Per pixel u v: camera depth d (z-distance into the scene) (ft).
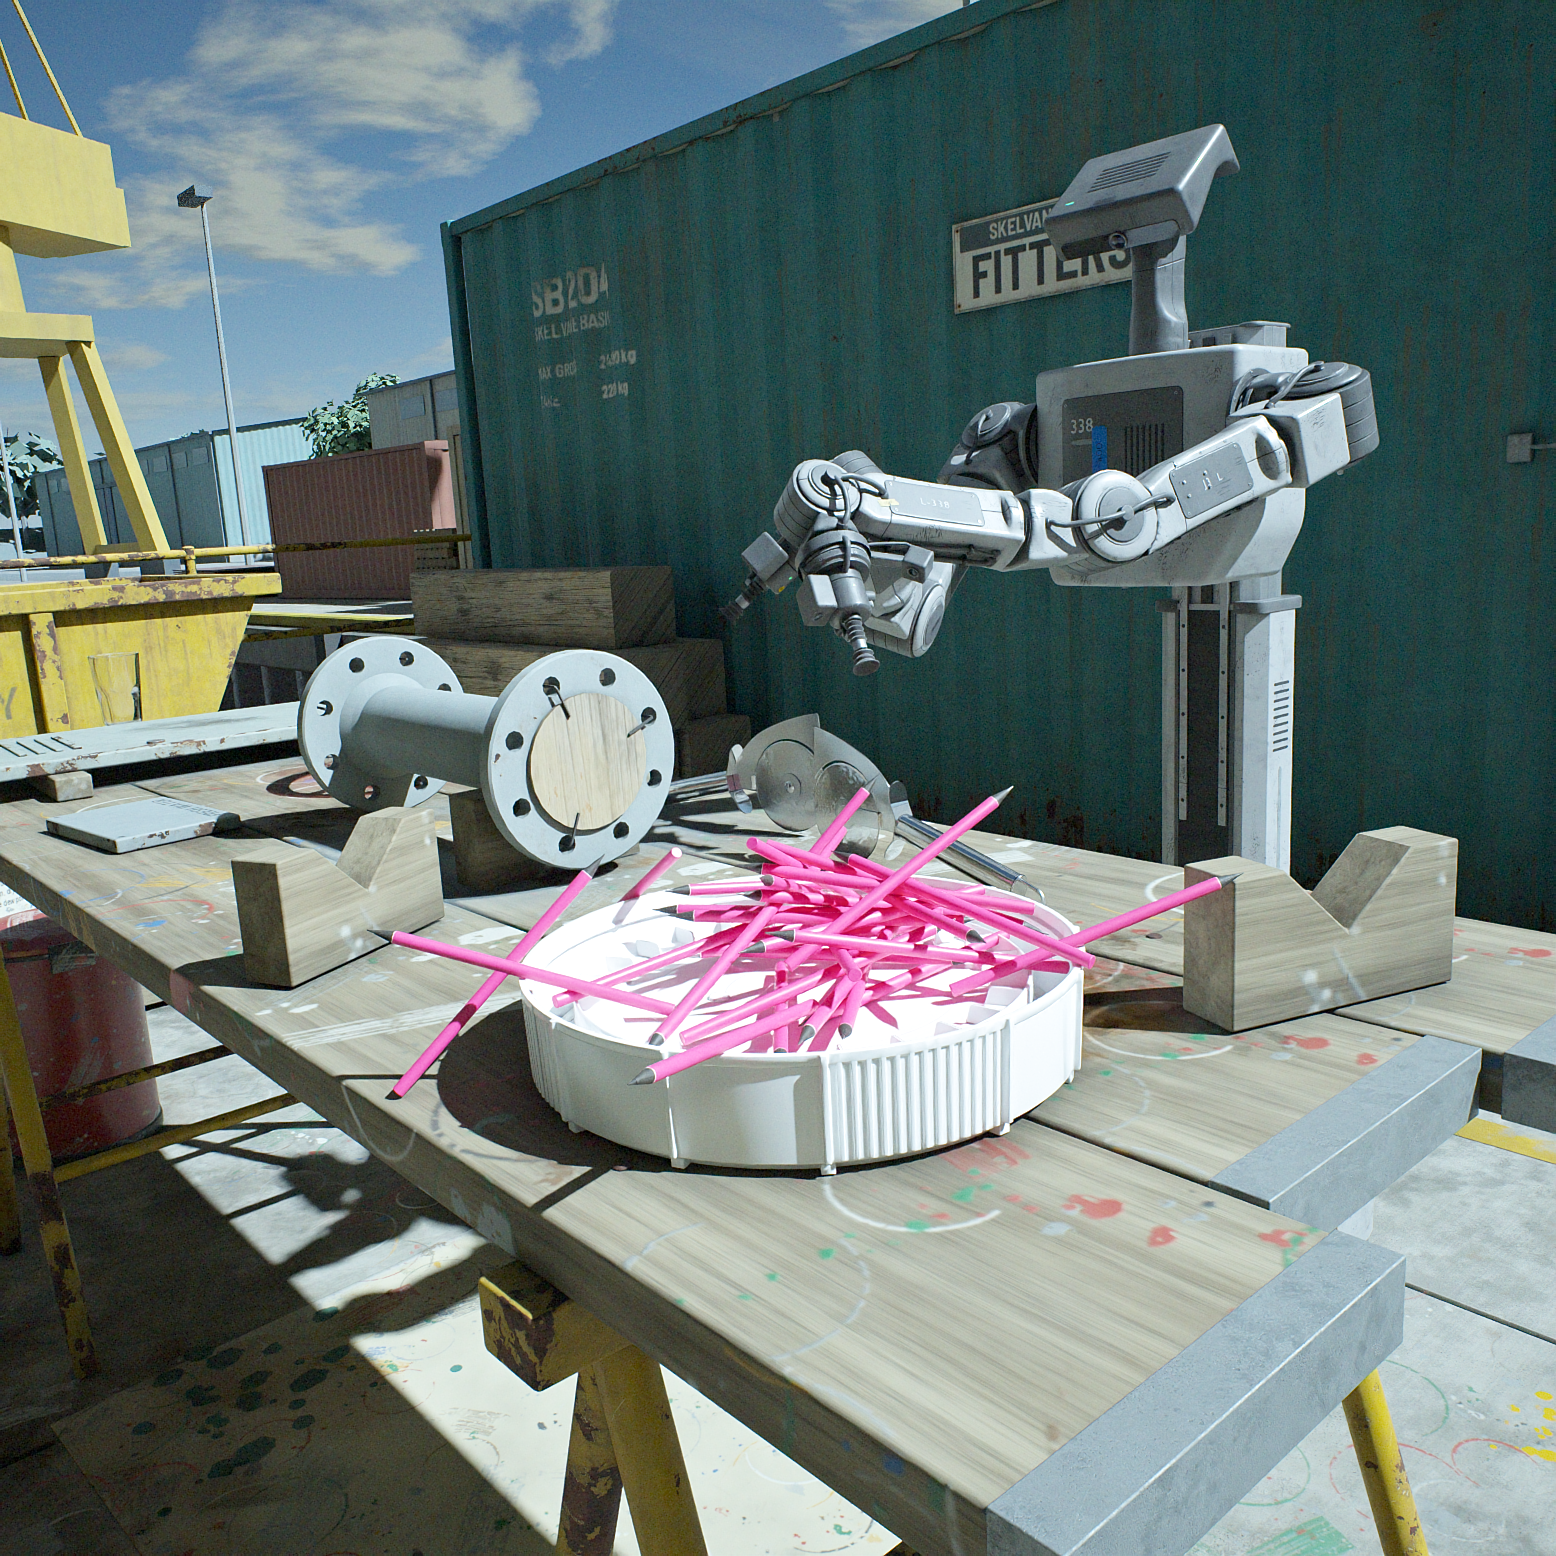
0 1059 5.856
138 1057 8.025
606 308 17.496
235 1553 4.728
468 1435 5.277
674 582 17.219
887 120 13.411
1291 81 10.286
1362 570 10.558
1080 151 11.756
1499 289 9.479
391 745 4.384
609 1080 2.143
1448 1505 4.639
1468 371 9.789
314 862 3.103
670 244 16.234
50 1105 6.668
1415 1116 2.222
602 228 17.234
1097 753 12.708
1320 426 4.622
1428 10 9.502
